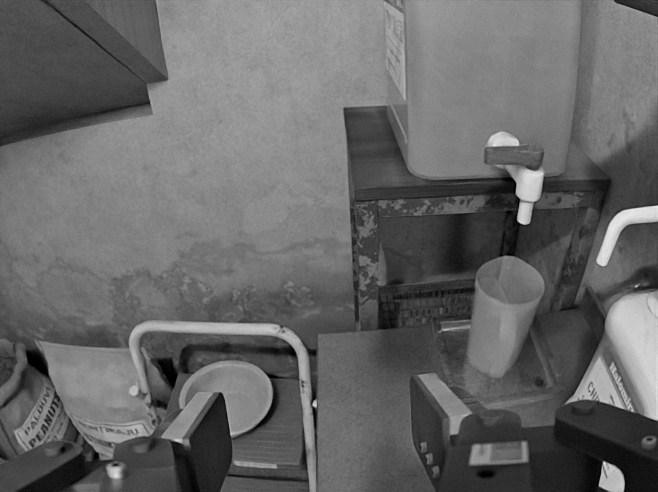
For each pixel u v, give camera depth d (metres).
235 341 1.291
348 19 0.803
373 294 0.716
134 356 0.895
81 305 1.226
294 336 0.847
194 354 1.328
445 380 0.613
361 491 0.498
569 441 0.069
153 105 0.897
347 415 0.596
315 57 0.848
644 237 0.519
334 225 1.068
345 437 0.567
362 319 0.747
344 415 0.596
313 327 1.256
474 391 0.601
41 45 0.593
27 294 1.209
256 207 1.041
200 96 0.890
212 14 0.793
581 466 0.067
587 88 0.633
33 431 1.128
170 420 0.107
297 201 1.032
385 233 1.080
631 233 0.554
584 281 0.711
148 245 1.101
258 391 1.002
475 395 0.595
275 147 0.958
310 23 0.808
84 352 1.084
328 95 0.893
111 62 0.728
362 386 0.635
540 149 0.465
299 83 0.878
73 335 1.304
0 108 0.820
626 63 0.504
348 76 0.870
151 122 0.919
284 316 1.232
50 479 0.063
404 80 0.581
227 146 0.955
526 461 0.051
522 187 0.489
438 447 0.090
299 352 0.851
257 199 1.029
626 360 0.360
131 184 1.003
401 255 1.117
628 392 0.355
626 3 0.237
